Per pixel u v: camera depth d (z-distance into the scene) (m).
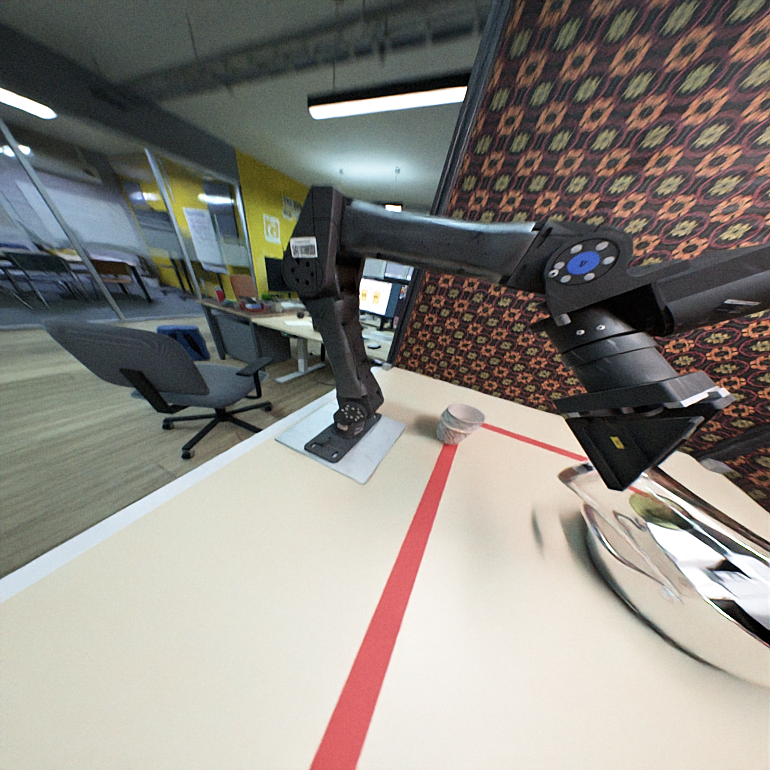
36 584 0.206
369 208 0.194
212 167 2.673
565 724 0.179
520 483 0.402
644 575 0.228
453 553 0.281
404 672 0.191
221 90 1.800
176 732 0.153
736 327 0.422
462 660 0.201
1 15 1.439
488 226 0.174
